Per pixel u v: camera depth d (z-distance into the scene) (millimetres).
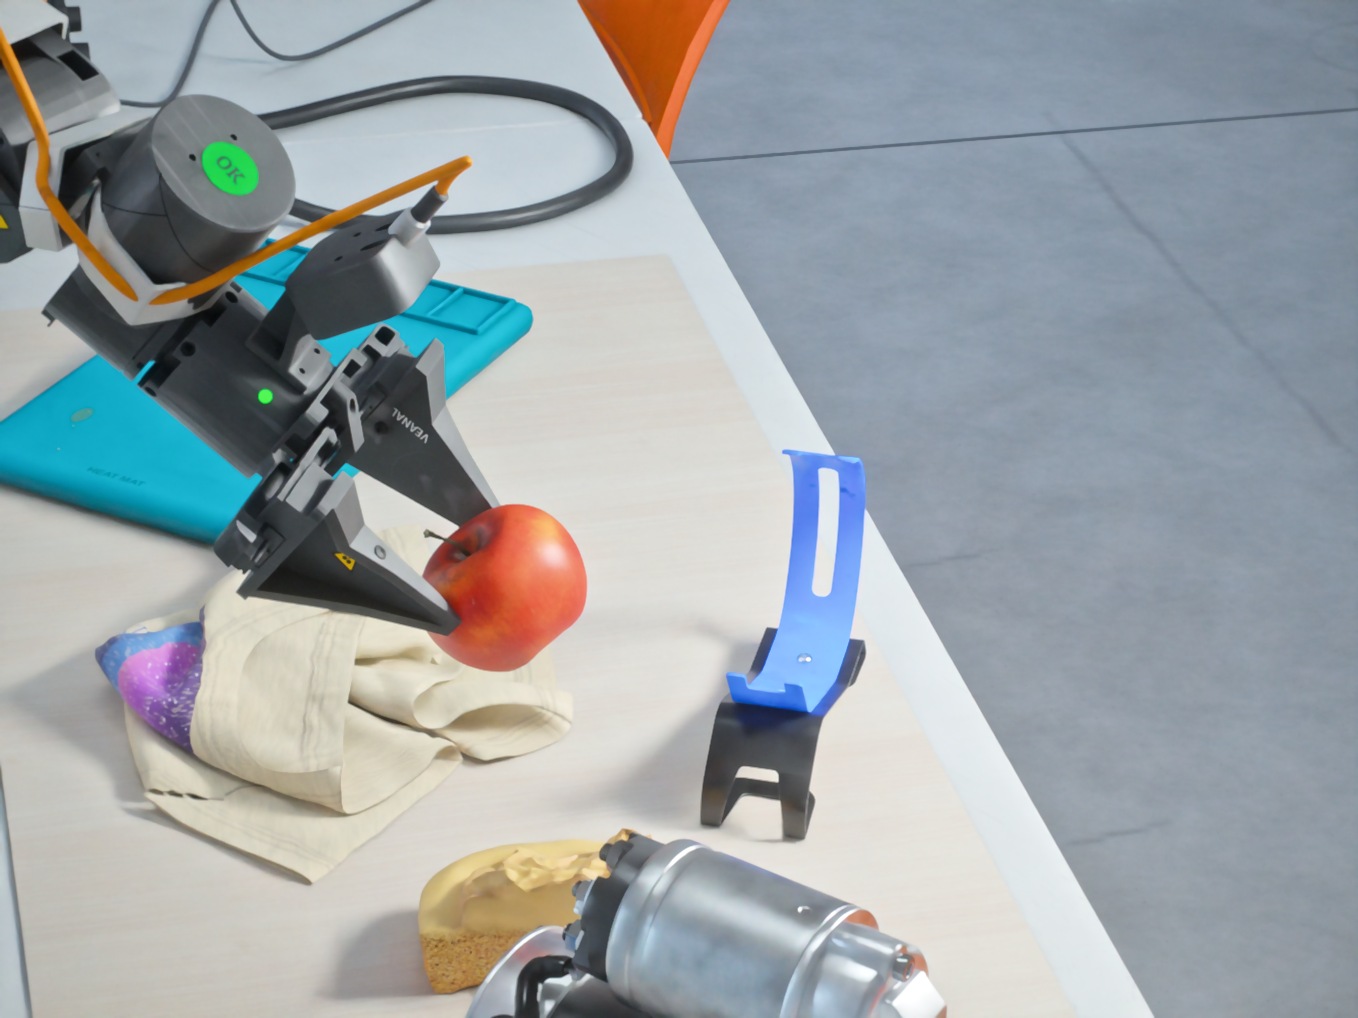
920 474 3443
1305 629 3207
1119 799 2962
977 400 3580
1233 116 4229
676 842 1303
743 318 2048
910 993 1254
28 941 1511
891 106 4230
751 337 2027
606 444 1909
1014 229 3937
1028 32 4446
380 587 1369
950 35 4431
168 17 2430
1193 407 3577
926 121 4193
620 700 1688
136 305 1327
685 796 1619
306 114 2270
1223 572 3293
